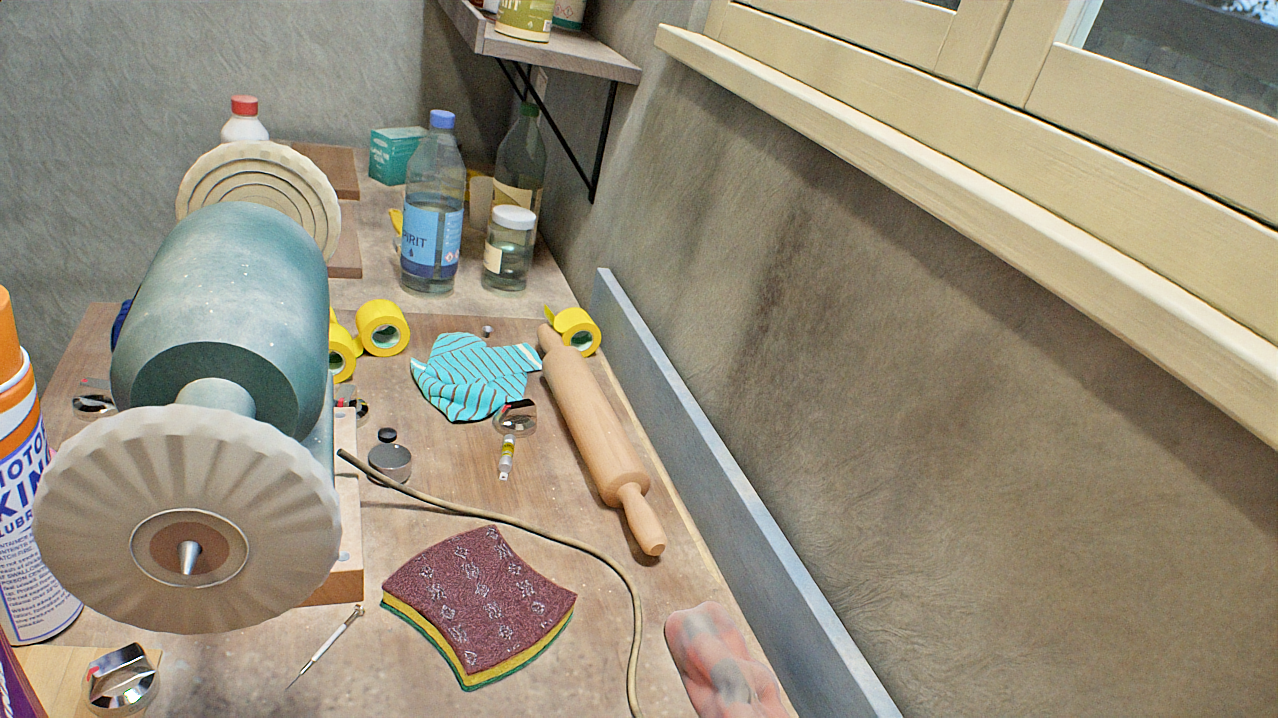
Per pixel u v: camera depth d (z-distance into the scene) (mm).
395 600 549
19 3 1054
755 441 679
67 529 299
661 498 770
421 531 637
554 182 1283
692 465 752
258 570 358
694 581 680
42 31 1115
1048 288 364
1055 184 410
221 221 479
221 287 411
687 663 572
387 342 847
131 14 1184
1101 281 336
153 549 323
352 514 577
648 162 900
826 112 527
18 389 366
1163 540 337
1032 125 422
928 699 482
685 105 803
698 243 779
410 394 798
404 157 1346
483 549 607
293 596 379
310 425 466
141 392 392
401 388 803
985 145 455
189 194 594
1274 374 266
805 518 608
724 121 724
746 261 689
